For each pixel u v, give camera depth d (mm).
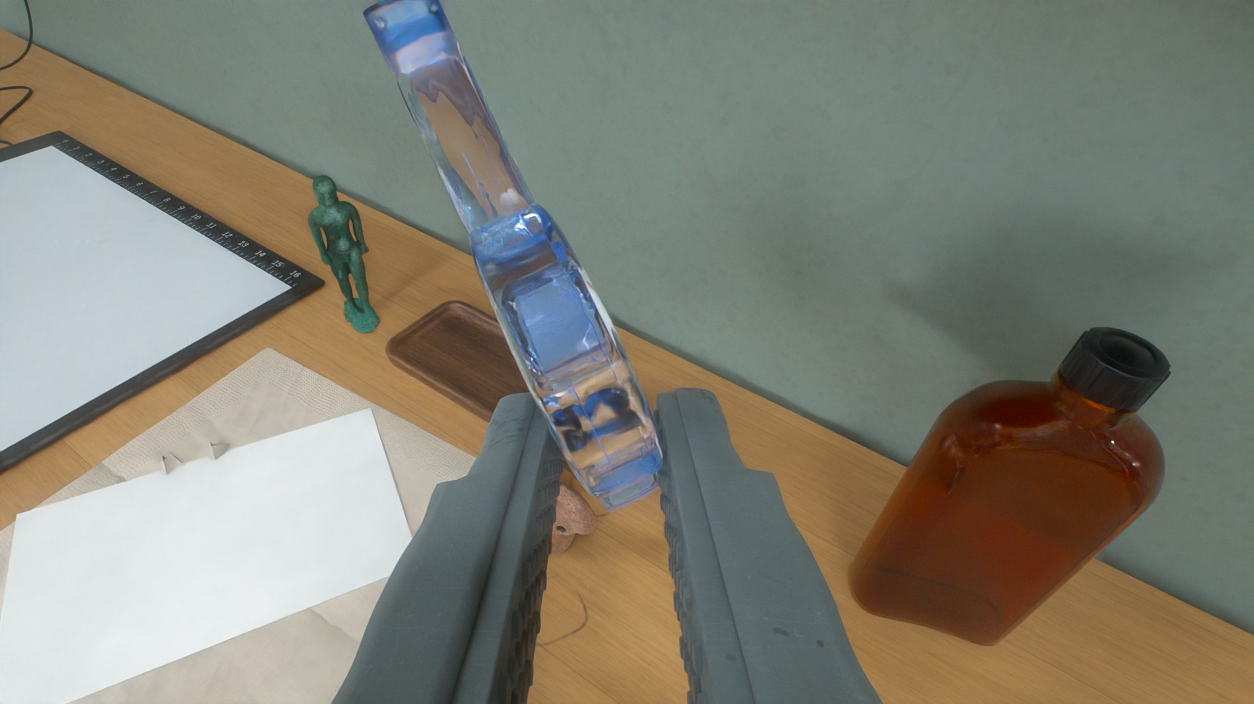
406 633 62
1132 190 322
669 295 543
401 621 64
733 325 522
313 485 432
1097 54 300
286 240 632
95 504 413
